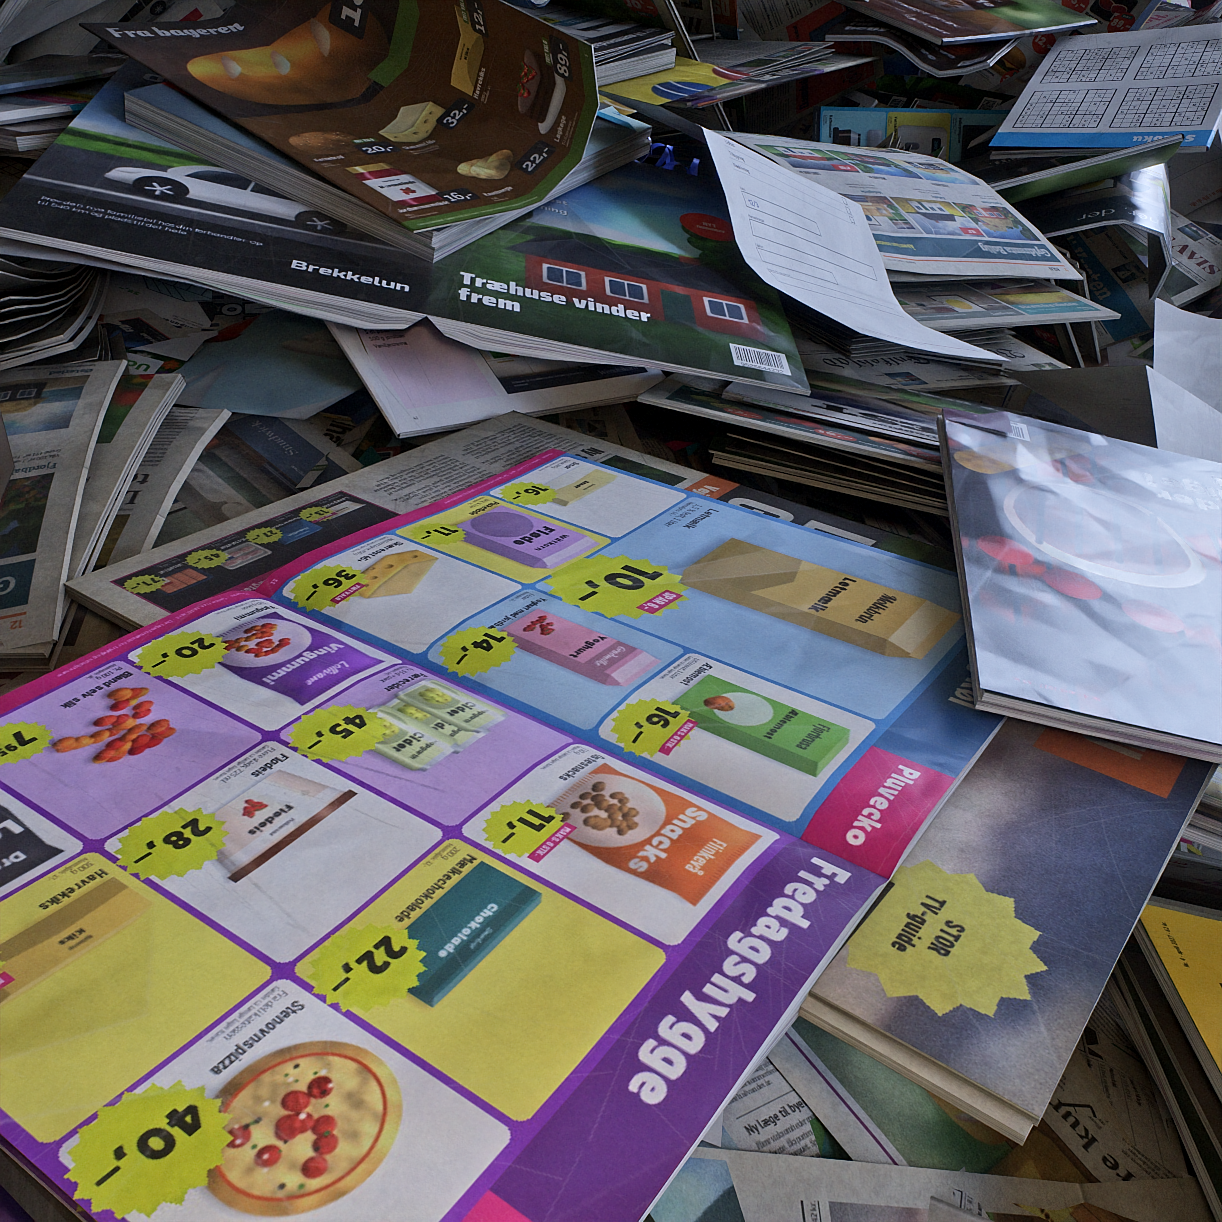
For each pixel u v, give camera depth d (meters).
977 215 1.057
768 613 0.483
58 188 0.619
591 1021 0.296
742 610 0.484
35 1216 0.257
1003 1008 0.317
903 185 1.034
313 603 0.472
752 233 0.748
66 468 0.532
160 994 0.297
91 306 0.682
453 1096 0.276
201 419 0.618
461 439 0.643
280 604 0.472
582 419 0.750
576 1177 0.260
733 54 1.320
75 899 0.324
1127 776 0.410
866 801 0.374
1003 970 0.329
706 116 1.285
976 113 1.454
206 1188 0.253
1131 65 1.352
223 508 0.627
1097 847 0.376
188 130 0.685
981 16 1.407
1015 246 1.047
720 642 0.458
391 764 0.377
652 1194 0.257
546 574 0.499
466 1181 0.257
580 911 0.326
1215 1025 0.500
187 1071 0.278
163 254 0.593
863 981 0.322
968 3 1.445
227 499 0.633
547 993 0.302
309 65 0.778
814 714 0.415
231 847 0.345
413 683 0.419
